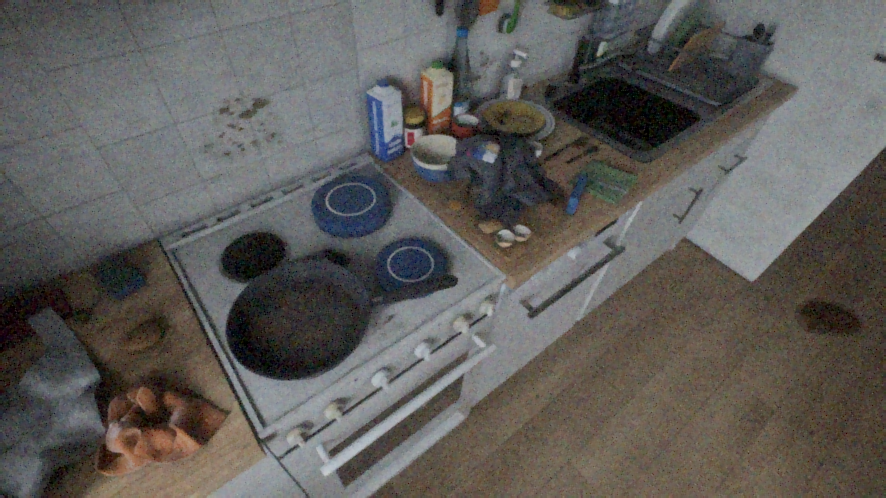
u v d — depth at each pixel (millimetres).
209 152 961
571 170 1203
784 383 1756
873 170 2738
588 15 1506
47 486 655
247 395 765
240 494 838
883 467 1543
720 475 1519
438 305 901
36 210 820
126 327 846
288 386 777
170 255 979
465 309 943
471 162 1026
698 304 2018
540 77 1554
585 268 1360
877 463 1552
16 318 846
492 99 1459
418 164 1093
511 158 1063
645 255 1794
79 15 689
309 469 928
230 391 760
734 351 1853
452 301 908
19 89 699
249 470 799
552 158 1240
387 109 1095
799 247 2275
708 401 1701
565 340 1881
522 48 1397
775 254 1953
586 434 1611
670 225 1735
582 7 1268
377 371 855
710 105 1462
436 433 1378
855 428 1636
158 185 935
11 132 726
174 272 960
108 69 755
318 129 1102
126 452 650
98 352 808
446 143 1166
